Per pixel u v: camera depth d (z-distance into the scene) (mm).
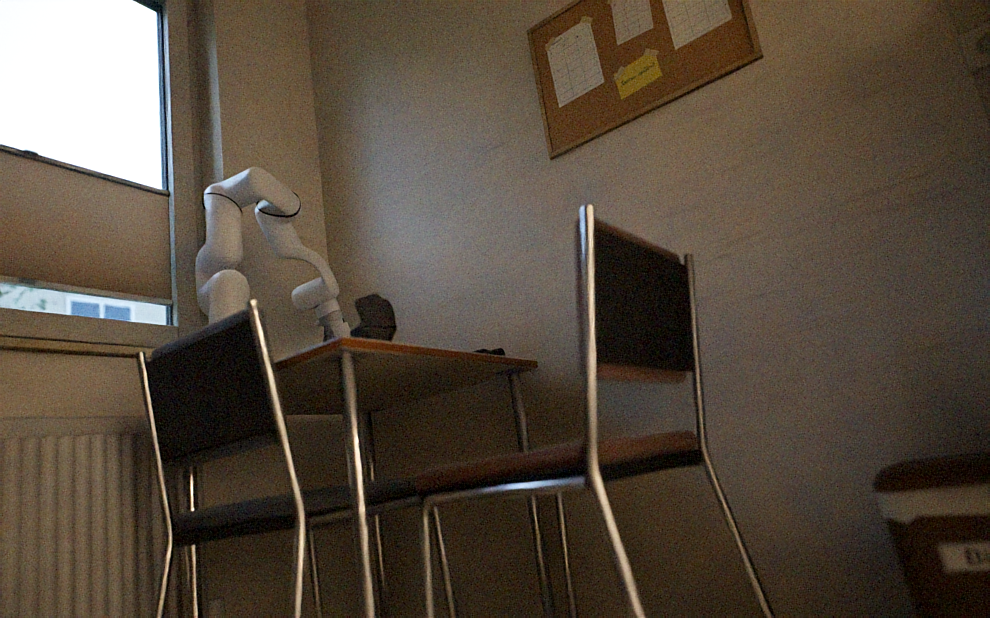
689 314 1280
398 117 2169
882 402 1260
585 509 1622
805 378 1346
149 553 1492
